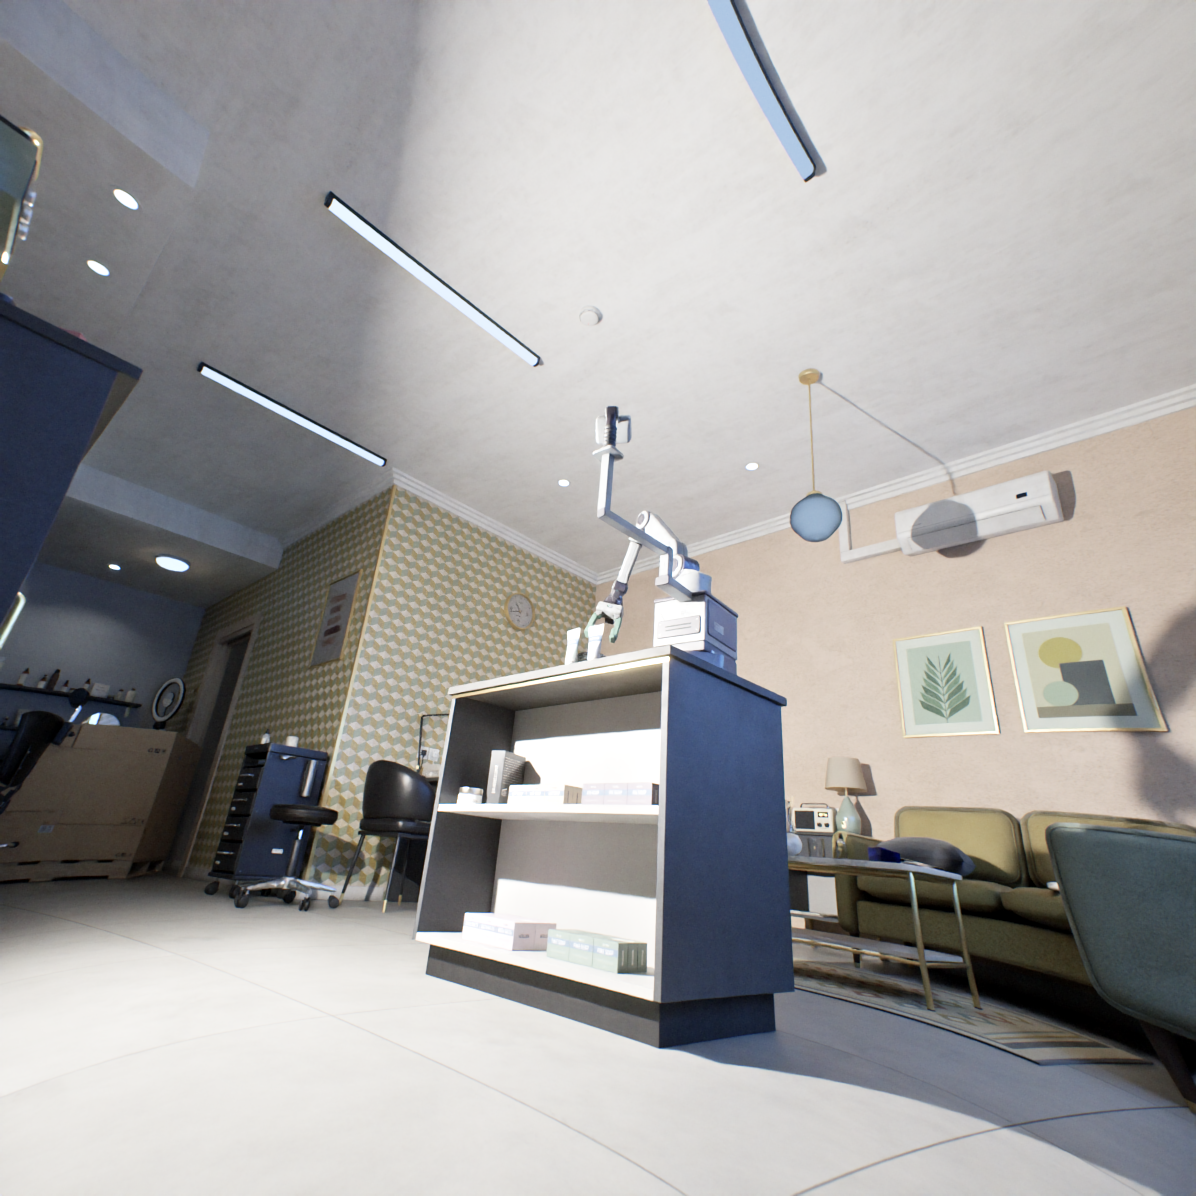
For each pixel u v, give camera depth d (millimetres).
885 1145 1035
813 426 4120
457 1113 910
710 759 1584
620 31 2348
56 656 6611
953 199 2784
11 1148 917
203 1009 1374
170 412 4606
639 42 2368
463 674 5125
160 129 2688
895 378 3694
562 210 2927
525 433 4425
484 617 5392
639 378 3844
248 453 4991
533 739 2177
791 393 3863
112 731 5223
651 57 2400
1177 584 3486
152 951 2012
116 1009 1406
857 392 3816
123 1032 1256
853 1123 1084
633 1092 1052
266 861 3850
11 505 823
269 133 2780
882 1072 1398
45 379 874
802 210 2843
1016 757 3654
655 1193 771
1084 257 3022
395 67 2510
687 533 5521
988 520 3963
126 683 6936
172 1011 1366
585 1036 1346
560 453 4602
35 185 2854
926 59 2403
